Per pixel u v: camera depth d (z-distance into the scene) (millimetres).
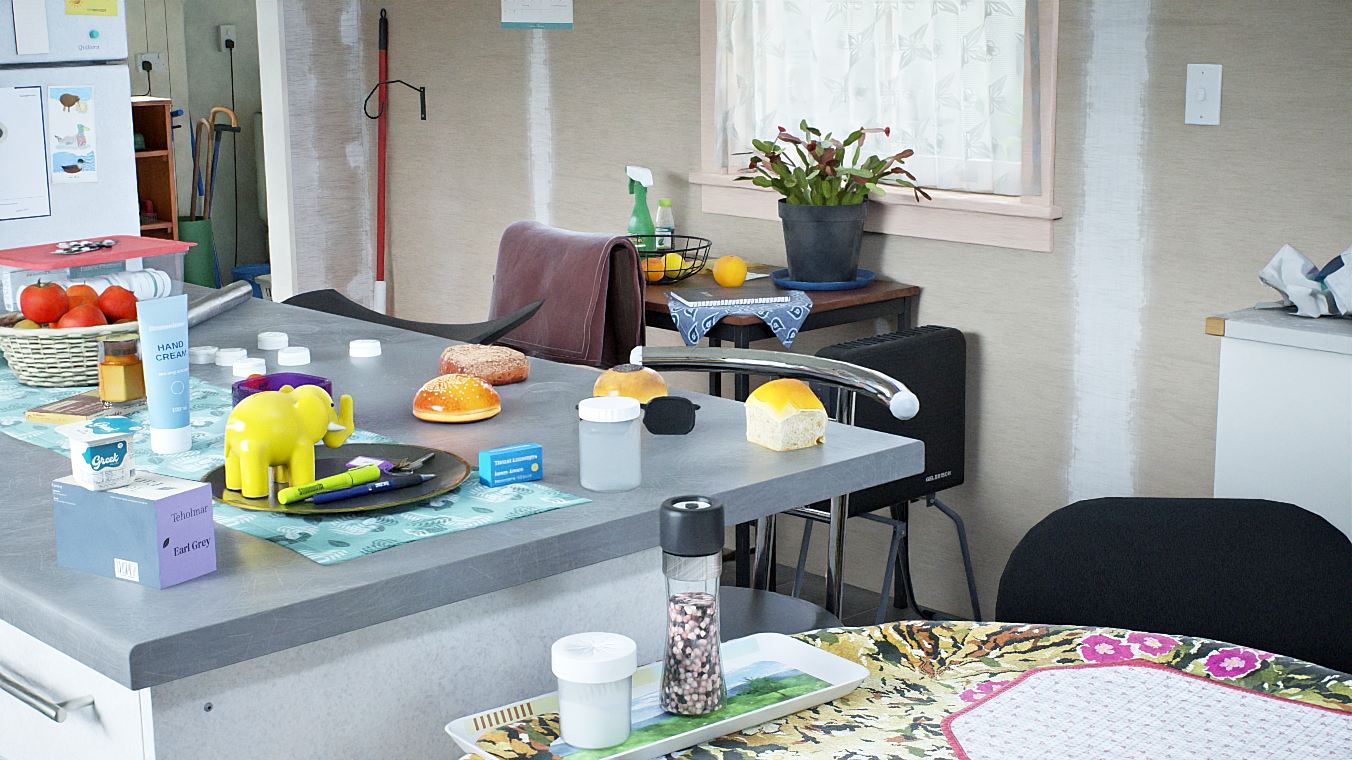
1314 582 1975
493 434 2160
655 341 4928
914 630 1904
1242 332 3133
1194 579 1992
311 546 1738
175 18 7715
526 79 5156
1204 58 3649
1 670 1750
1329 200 3504
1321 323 3111
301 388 1921
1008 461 4141
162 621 1541
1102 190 3862
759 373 2483
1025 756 1638
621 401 1921
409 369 2525
